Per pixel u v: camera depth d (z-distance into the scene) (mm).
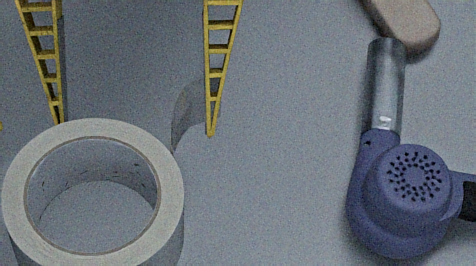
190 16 961
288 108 916
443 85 925
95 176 581
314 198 876
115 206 874
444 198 777
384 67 879
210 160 893
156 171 539
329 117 911
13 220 517
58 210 873
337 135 903
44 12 965
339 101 919
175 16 961
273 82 928
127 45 947
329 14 961
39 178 546
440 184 782
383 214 782
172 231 519
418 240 800
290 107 916
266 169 889
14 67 938
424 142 900
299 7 964
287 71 933
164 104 919
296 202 875
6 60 941
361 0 958
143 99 921
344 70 933
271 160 893
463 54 940
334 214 870
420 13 912
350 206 818
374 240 804
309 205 874
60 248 510
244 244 858
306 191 879
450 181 786
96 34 953
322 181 884
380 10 915
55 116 565
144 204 875
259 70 934
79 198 878
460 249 854
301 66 935
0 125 516
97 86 928
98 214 871
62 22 560
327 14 961
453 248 854
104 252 510
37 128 909
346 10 963
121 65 937
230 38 552
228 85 927
